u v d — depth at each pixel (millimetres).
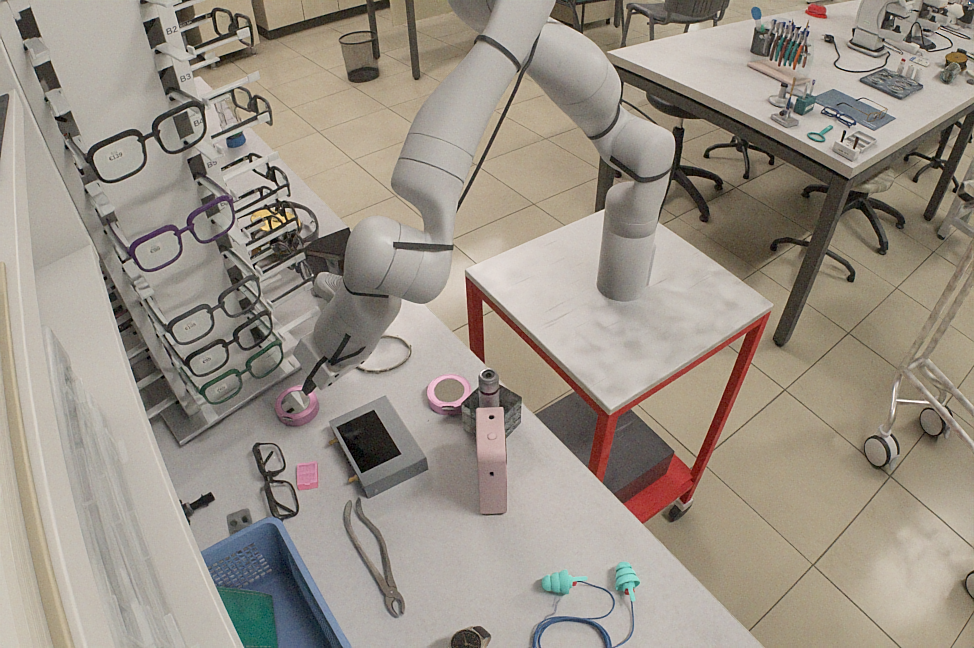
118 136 524
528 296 1128
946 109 1877
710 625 677
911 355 1614
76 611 124
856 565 1524
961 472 1690
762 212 2695
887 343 2100
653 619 689
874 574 1499
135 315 748
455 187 587
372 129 3368
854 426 1852
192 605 282
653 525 1670
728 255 2478
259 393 936
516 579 736
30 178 439
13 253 227
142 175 658
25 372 178
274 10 4519
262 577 729
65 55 523
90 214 636
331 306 674
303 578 644
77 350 411
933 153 3156
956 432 1497
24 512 138
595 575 734
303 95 3792
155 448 357
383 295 604
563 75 707
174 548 304
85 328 428
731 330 1050
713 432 1378
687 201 2761
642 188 925
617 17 4465
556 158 3053
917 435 1806
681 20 3347
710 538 1628
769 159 3041
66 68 531
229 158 1510
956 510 1601
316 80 3962
